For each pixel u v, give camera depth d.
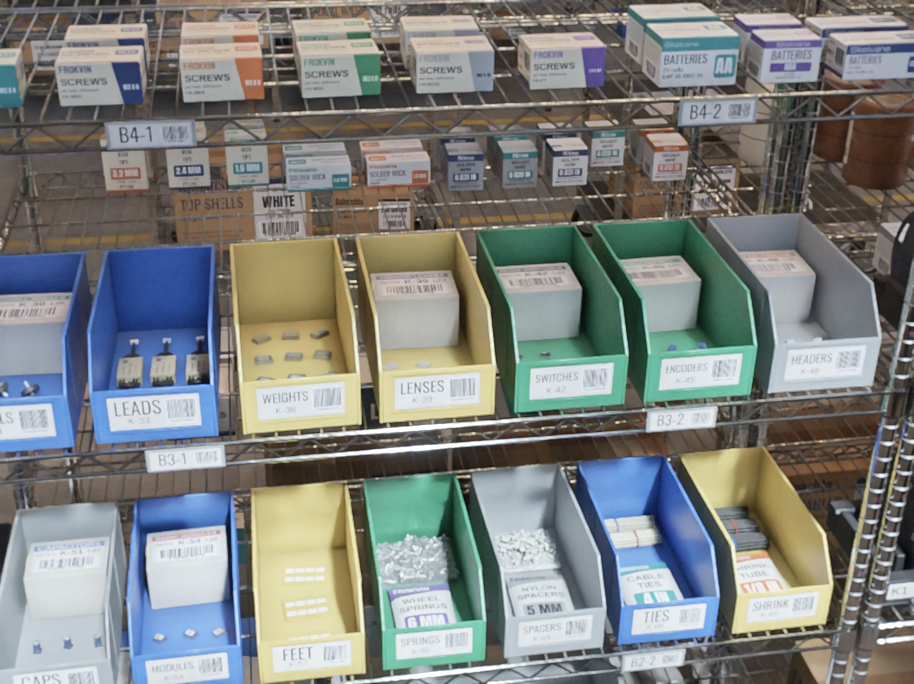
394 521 1.946
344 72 1.352
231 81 1.336
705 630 1.789
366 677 2.091
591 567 1.788
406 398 1.522
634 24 1.492
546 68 1.387
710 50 1.399
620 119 3.798
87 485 3.048
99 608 1.805
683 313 1.734
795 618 1.808
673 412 1.573
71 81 1.309
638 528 1.995
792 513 1.901
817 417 1.619
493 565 1.785
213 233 3.734
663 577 1.874
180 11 1.689
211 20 1.717
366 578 2.480
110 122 1.283
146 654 1.739
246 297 1.721
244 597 2.698
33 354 1.599
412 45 1.386
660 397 1.584
